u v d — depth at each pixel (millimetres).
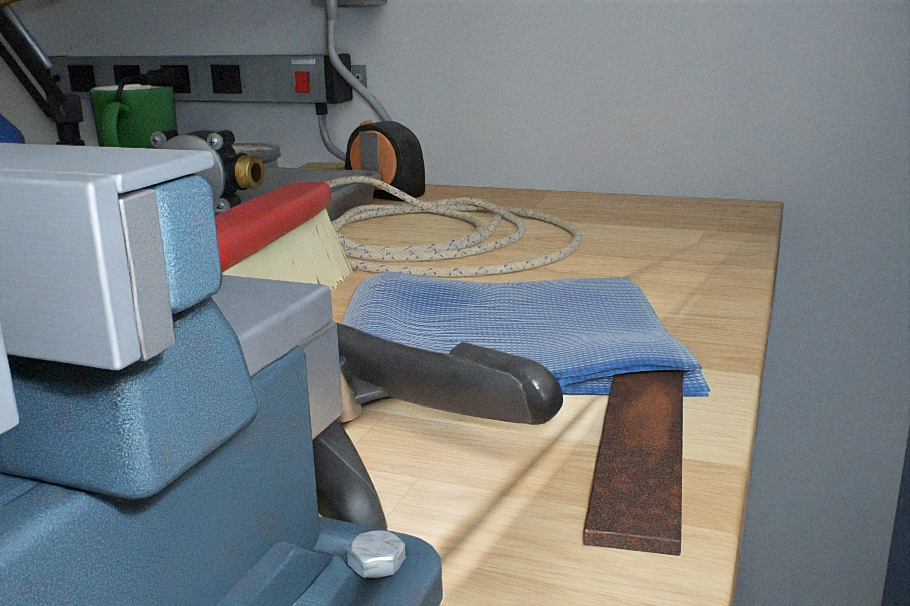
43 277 133
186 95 923
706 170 790
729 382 400
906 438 800
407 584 243
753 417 369
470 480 323
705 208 736
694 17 755
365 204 762
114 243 130
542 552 280
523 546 283
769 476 858
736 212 720
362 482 280
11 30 856
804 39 730
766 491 864
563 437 353
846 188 754
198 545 203
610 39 785
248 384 188
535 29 807
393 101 879
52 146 159
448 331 456
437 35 842
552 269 578
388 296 483
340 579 246
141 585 186
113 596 178
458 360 334
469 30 830
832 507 845
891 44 709
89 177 128
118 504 177
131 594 183
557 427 362
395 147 777
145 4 948
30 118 1054
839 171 752
